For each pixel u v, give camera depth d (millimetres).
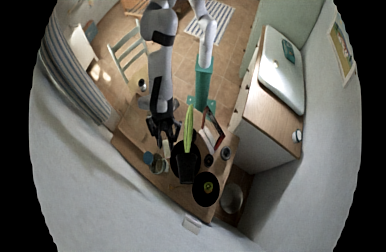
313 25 641
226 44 2063
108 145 707
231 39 2111
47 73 272
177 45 2025
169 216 439
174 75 1846
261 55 869
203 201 673
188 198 702
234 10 2437
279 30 985
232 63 1941
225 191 1417
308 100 717
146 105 328
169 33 282
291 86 739
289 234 470
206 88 1112
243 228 1074
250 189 1345
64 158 155
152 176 730
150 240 210
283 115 730
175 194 707
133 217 246
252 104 742
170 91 371
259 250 575
